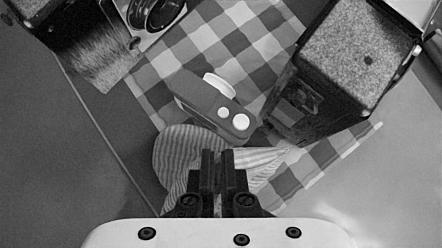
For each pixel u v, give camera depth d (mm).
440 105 329
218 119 266
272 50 332
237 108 268
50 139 1103
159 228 111
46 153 1093
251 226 113
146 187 305
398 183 312
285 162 312
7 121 1109
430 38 315
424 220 306
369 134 319
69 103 1128
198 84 264
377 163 315
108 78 300
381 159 316
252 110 320
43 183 1074
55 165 1087
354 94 168
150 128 315
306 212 305
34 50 1162
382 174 313
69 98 1132
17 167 1080
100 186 1080
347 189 310
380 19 177
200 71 326
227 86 287
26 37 1171
